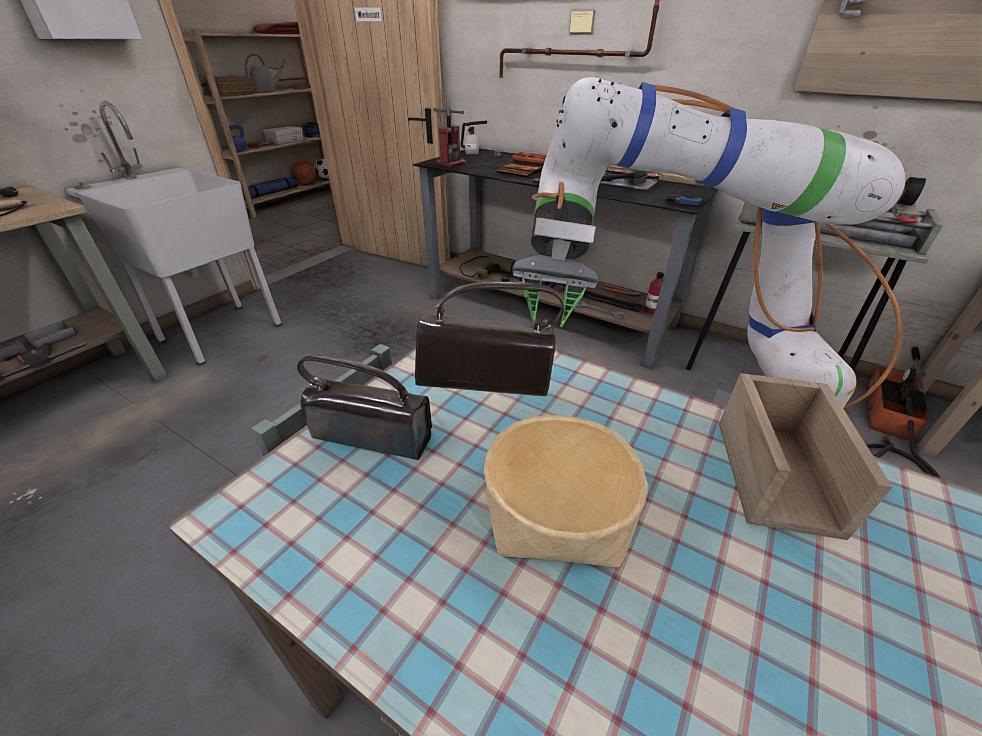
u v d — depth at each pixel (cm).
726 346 270.4
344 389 81.4
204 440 202.7
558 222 66.4
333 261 364.8
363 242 374.5
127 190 230.8
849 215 69.3
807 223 88.2
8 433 204.7
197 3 375.4
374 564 66.2
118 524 167.6
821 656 57.0
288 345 265.5
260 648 134.4
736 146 65.1
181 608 143.4
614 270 296.2
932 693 53.9
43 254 220.8
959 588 64.3
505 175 242.6
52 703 122.7
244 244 245.5
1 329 216.8
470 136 279.9
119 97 225.7
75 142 217.4
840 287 234.3
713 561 67.2
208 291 294.5
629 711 52.1
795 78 202.8
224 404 222.5
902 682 54.8
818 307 95.3
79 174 222.4
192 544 68.4
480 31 264.2
